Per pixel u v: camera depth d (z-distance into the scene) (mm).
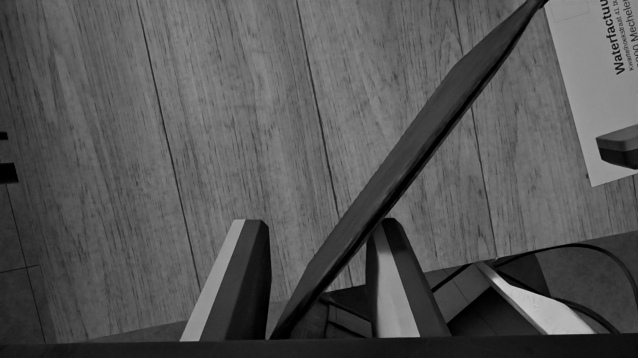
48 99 492
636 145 119
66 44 489
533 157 512
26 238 1246
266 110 500
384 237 107
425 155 106
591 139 511
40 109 493
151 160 500
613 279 1302
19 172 497
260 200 506
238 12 492
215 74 496
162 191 503
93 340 1271
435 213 513
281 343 55
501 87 506
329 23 495
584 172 515
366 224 97
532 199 515
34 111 493
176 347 54
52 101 493
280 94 499
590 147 512
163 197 503
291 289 514
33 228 501
